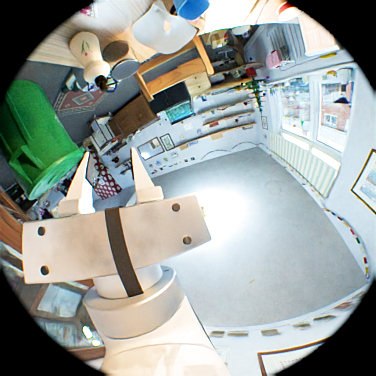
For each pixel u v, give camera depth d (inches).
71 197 2.22
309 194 39.82
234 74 42.31
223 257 40.25
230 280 31.31
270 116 58.43
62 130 18.94
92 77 4.56
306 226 30.86
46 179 15.57
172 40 5.73
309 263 20.38
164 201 2.90
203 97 73.41
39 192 16.12
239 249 40.11
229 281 31.14
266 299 19.95
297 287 17.23
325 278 12.85
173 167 131.70
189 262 43.85
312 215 32.06
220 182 81.48
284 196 48.25
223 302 25.23
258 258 33.36
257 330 11.41
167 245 2.40
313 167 32.30
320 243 22.21
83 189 2.60
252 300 21.90
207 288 31.75
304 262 21.89
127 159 125.13
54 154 15.75
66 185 135.16
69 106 28.43
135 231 2.25
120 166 136.57
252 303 21.03
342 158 16.36
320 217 28.76
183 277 38.60
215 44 24.73
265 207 49.74
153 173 138.88
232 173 84.17
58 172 20.29
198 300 28.58
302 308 11.09
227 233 48.71
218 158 113.91
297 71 18.60
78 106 34.47
